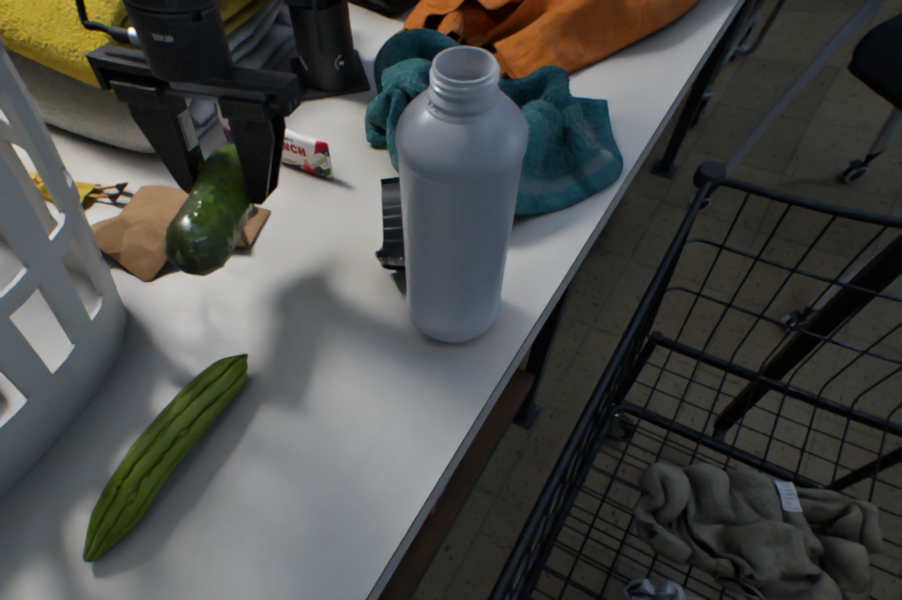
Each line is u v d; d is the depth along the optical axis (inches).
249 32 26.24
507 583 20.99
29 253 14.05
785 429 55.62
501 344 19.62
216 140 25.59
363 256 21.87
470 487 43.59
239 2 24.88
